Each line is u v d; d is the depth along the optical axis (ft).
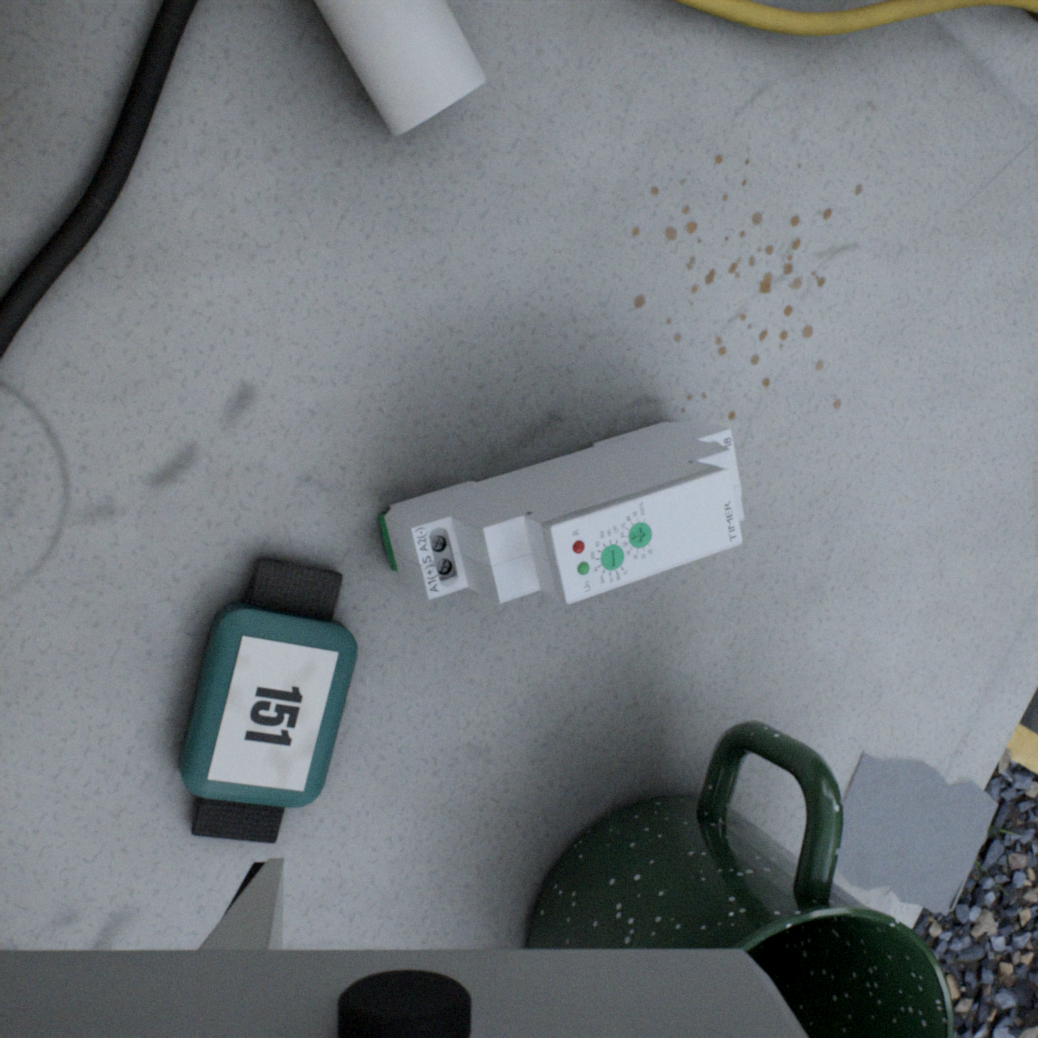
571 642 1.091
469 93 0.971
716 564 1.134
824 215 1.112
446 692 1.053
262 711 0.950
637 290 1.056
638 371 1.070
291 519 0.976
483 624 1.055
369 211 0.958
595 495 0.882
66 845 0.953
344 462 0.984
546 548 0.847
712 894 0.965
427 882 1.077
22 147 0.859
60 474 0.905
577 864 1.090
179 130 0.895
